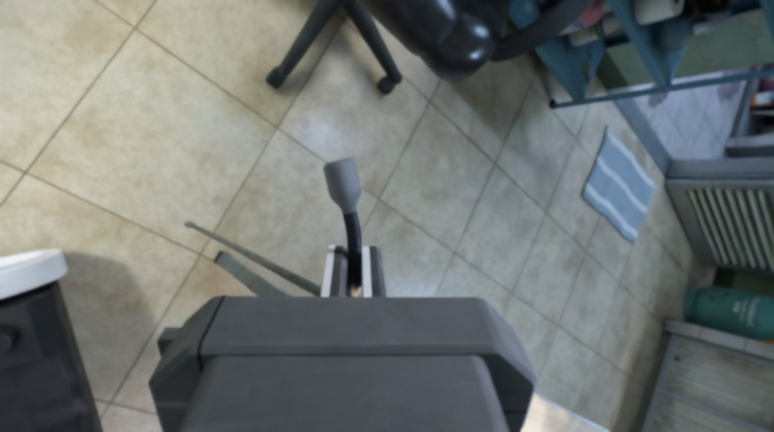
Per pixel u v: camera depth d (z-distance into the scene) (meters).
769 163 2.124
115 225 0.972
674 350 2.493
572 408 2.090
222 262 1.041
